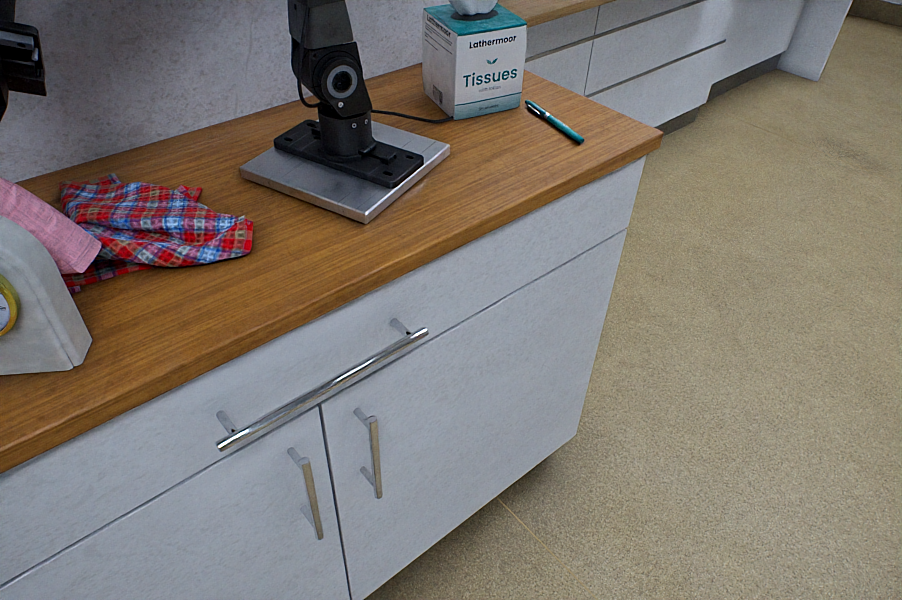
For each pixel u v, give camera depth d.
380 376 0.826
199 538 0.762
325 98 0.753
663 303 1.874
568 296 1.049
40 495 0.584
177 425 0.645
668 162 2.473
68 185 0.777
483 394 1.036
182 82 0.877
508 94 0.970
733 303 1.880
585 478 1.437
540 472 1.446
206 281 0.678
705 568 1.292
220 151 0.877
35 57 0.531
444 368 0.917
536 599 1.239
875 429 1.556
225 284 0.675
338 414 0.810
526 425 1.215
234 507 0.773
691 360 1.709
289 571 0.934
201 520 0.747
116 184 0.799
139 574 0.727
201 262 0.688
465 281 0.837
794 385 1.652
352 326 0.739
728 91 2.952
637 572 1.282
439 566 1.282
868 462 1.487
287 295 0.664
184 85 0.880
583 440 1.512
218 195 0.798
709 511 1.385
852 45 3.380
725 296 1.902
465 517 1.258
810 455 1.496
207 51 0.877
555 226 0.909
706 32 2.374
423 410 0.941
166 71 0.856
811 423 1.564
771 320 1.830
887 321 1.836
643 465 1.465
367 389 0.822
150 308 0.646
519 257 0.891
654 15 2.113
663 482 1.434
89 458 0.597
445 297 0.827
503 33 0.904
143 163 0.850
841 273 1.992
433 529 1.188
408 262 0.724
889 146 2.589
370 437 0.812
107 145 0.857
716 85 2.857
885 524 1.374
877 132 2.676
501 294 0.912
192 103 0.900
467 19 0.915
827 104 2.864
